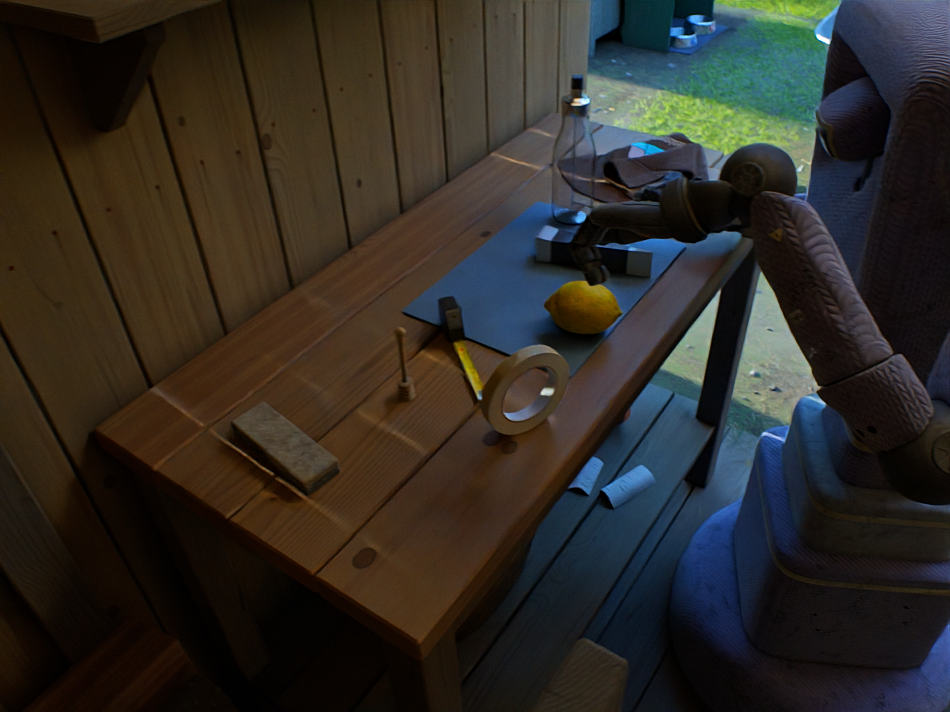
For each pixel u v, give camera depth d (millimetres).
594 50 4358
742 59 4289
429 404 998
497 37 1439
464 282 1198
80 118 840
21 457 923
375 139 1259
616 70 4220
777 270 690
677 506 1921
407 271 1237
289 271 1204
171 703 1043
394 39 1212
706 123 3643
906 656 1353
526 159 1522
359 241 1317
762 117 3675
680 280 1185
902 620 1285
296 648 1427
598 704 315
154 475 940
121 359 998
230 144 1023
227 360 1084
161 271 1003
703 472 1925
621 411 1117
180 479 917
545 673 1370
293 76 1071
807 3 5052
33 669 1044
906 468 650
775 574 1302
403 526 851
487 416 904
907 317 867
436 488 891
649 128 3622
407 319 1139
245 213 1087
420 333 1112
